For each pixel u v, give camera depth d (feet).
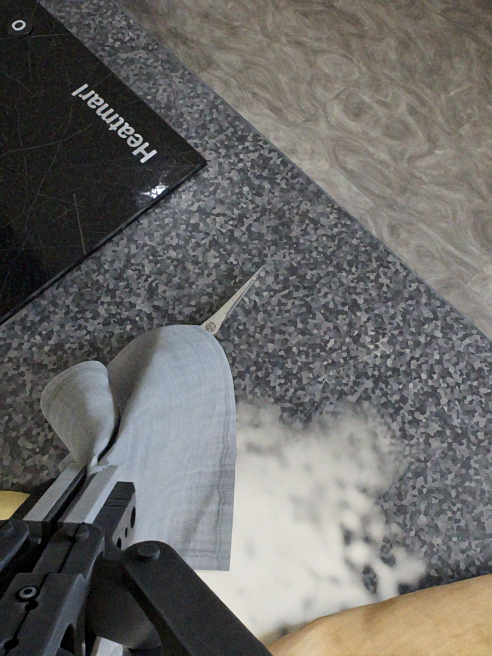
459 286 4.325
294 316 1.040
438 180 4.613
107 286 1.048
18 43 1.190
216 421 0.932
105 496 0.501
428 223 4.487
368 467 0.960
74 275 1.053
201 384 0.867
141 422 0.646
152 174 1.101
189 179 1.124
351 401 0.994
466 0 5.227
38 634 0.292
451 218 4.507
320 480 0.950
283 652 0.816
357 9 5.154
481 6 5.209
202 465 0.925
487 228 4.489
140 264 1.064
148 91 1.187
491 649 0.805
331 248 1.086
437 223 4.489
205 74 4.875
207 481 0.932
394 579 0.906
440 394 1.003
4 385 0.985
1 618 0.303
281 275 1.065
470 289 4.319
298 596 0.892
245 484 0.943
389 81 4.911
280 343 1.023
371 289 1.062
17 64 1.173
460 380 1.012
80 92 1.156
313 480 0.950
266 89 4.845
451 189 4.591
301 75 4.903
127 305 1.037
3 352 1.003
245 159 1.142
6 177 1.089
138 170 1.103
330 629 0.842
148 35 1.233
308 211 1.110
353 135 4.725
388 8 5.169
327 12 5.132
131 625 0.382
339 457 0.963
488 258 4.406
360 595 0.895
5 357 1.000
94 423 0.605
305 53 4.979
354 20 5.112
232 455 0.951
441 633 0.816
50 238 1.052
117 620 0.386
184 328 0.954
